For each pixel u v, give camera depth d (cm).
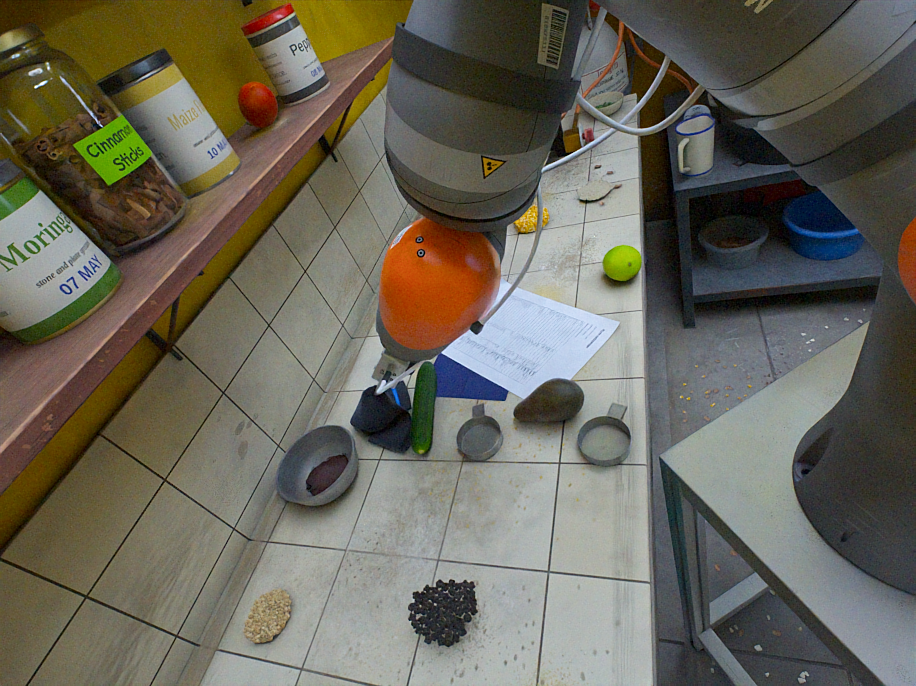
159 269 50.8
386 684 58.4
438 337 53.6
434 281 47.3
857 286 161.9
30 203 44.3
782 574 54.8
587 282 96.0
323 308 101.9
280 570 74.3
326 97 79.8
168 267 50.3
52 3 61.1
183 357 72.1
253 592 73.2
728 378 169.0
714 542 135.5
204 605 72.0
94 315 48.1
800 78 25.8
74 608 57.0
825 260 168.5
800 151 29.9
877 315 45.5
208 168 63.8
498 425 77.6
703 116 148.2
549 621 57.1
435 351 59.9
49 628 54.7
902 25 23.0
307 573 72.3
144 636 63.9
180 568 69.1
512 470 72.7
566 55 34.3
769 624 119.1
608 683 51.2
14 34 45.3
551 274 101.5
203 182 64.2
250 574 75.6
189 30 79.0
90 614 58.5
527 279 103.1
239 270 82.8
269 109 74.1
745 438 66.8
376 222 123.2
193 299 75.8
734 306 189.6
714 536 136.5
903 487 45.5
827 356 71.1
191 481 71.7
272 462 86.0
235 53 87.4
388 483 78.7
